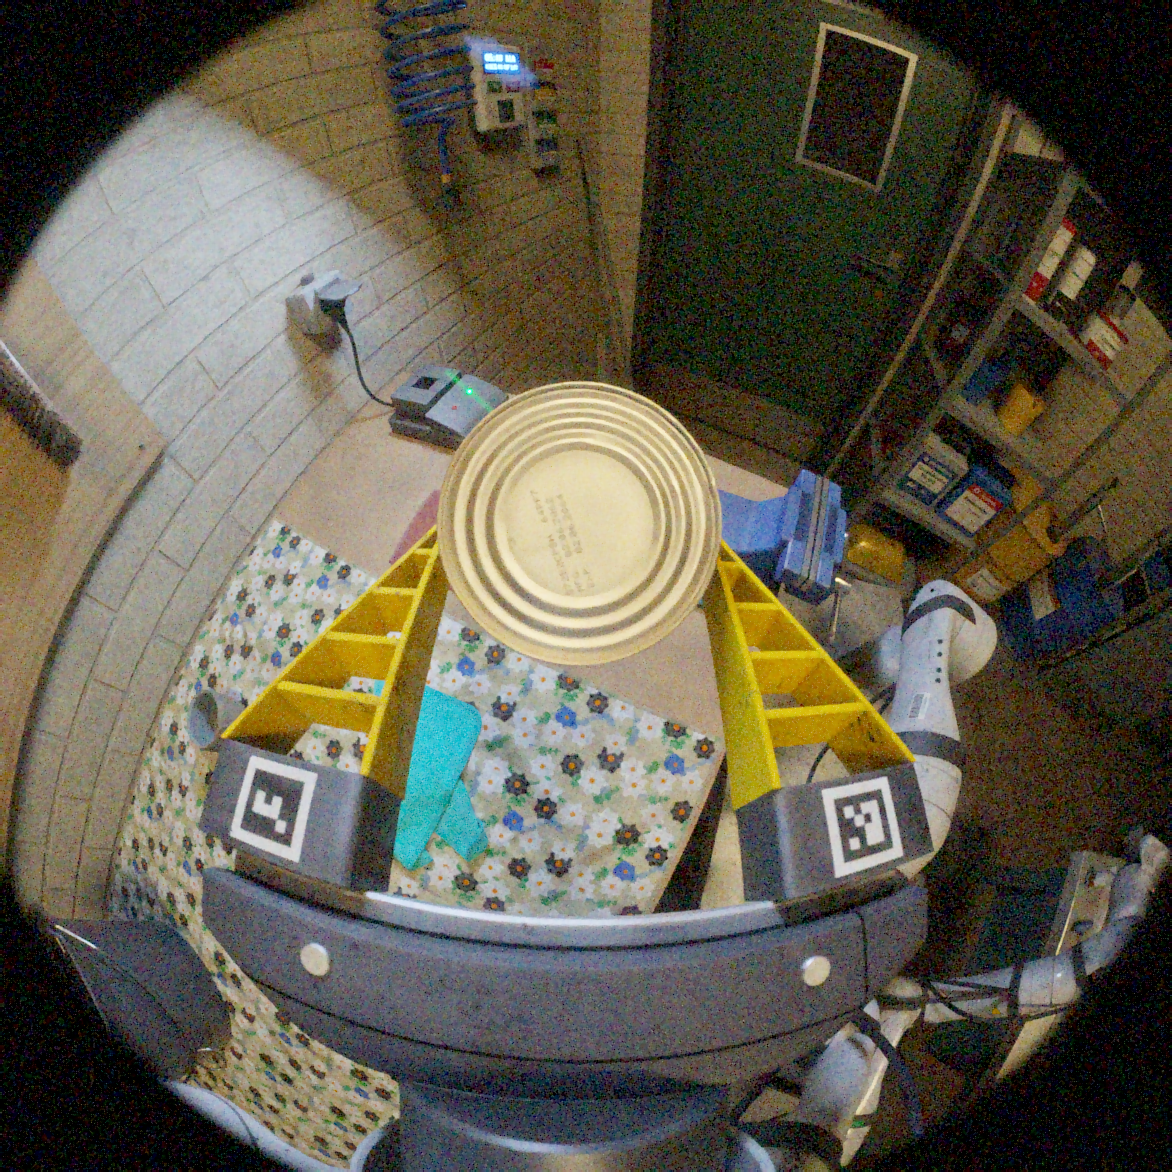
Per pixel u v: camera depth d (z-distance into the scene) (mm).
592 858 358
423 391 546
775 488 553
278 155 219
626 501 107
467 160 486
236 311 328
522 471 105
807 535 372
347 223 393
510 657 451
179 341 273
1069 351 342
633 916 60
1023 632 1112
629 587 109
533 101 458
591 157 774
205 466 396
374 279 510
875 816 60
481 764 400
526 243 802
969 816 1012
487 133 467
